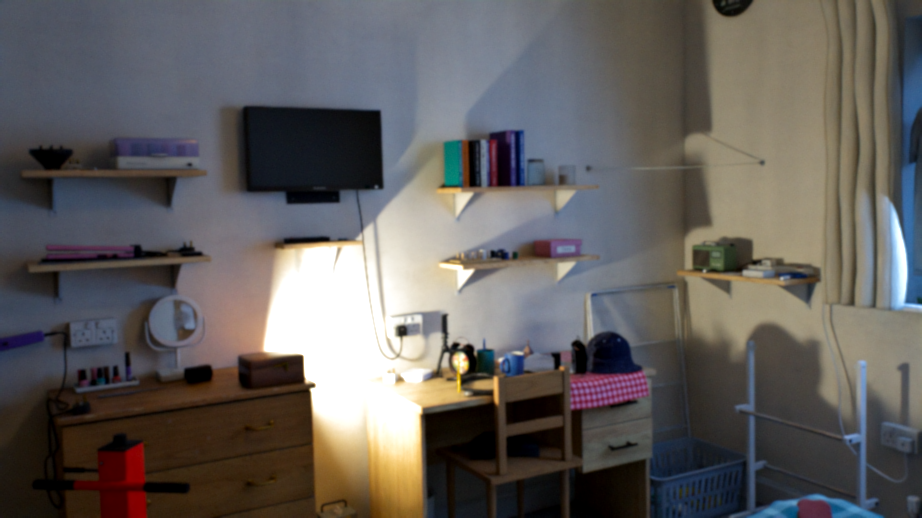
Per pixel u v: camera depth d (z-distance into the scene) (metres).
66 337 2.832
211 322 3.122
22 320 2.818
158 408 2.597
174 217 3.036
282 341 3.260
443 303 3.603
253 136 3.084
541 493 3.900
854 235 3.280
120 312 2.965
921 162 3.197
